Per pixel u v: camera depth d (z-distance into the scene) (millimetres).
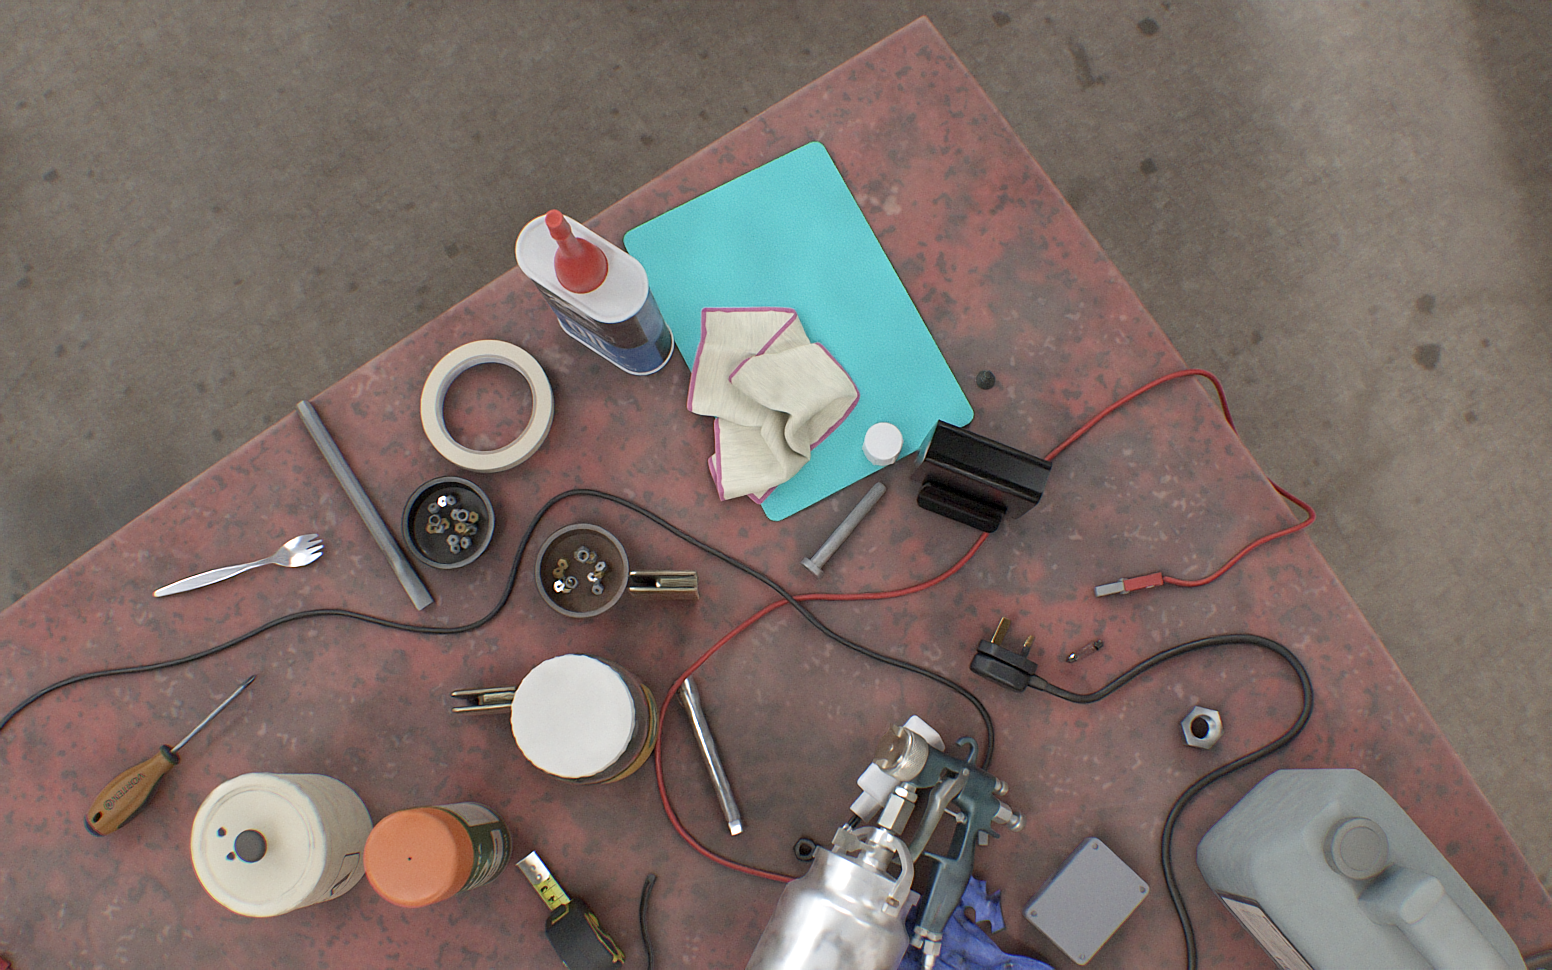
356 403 1267
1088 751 1220
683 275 1283
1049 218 1296
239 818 1075
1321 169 2235
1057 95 2252
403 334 2186
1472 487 2153
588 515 1252
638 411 1266
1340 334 2191
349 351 2181
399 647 1232
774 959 1082
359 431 1263
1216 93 2255
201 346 2182
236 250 2207
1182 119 2247
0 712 1220
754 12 2273
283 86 2253
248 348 2182
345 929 1193
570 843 1207
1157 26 2273
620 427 1264
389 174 2228
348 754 1217
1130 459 1261
